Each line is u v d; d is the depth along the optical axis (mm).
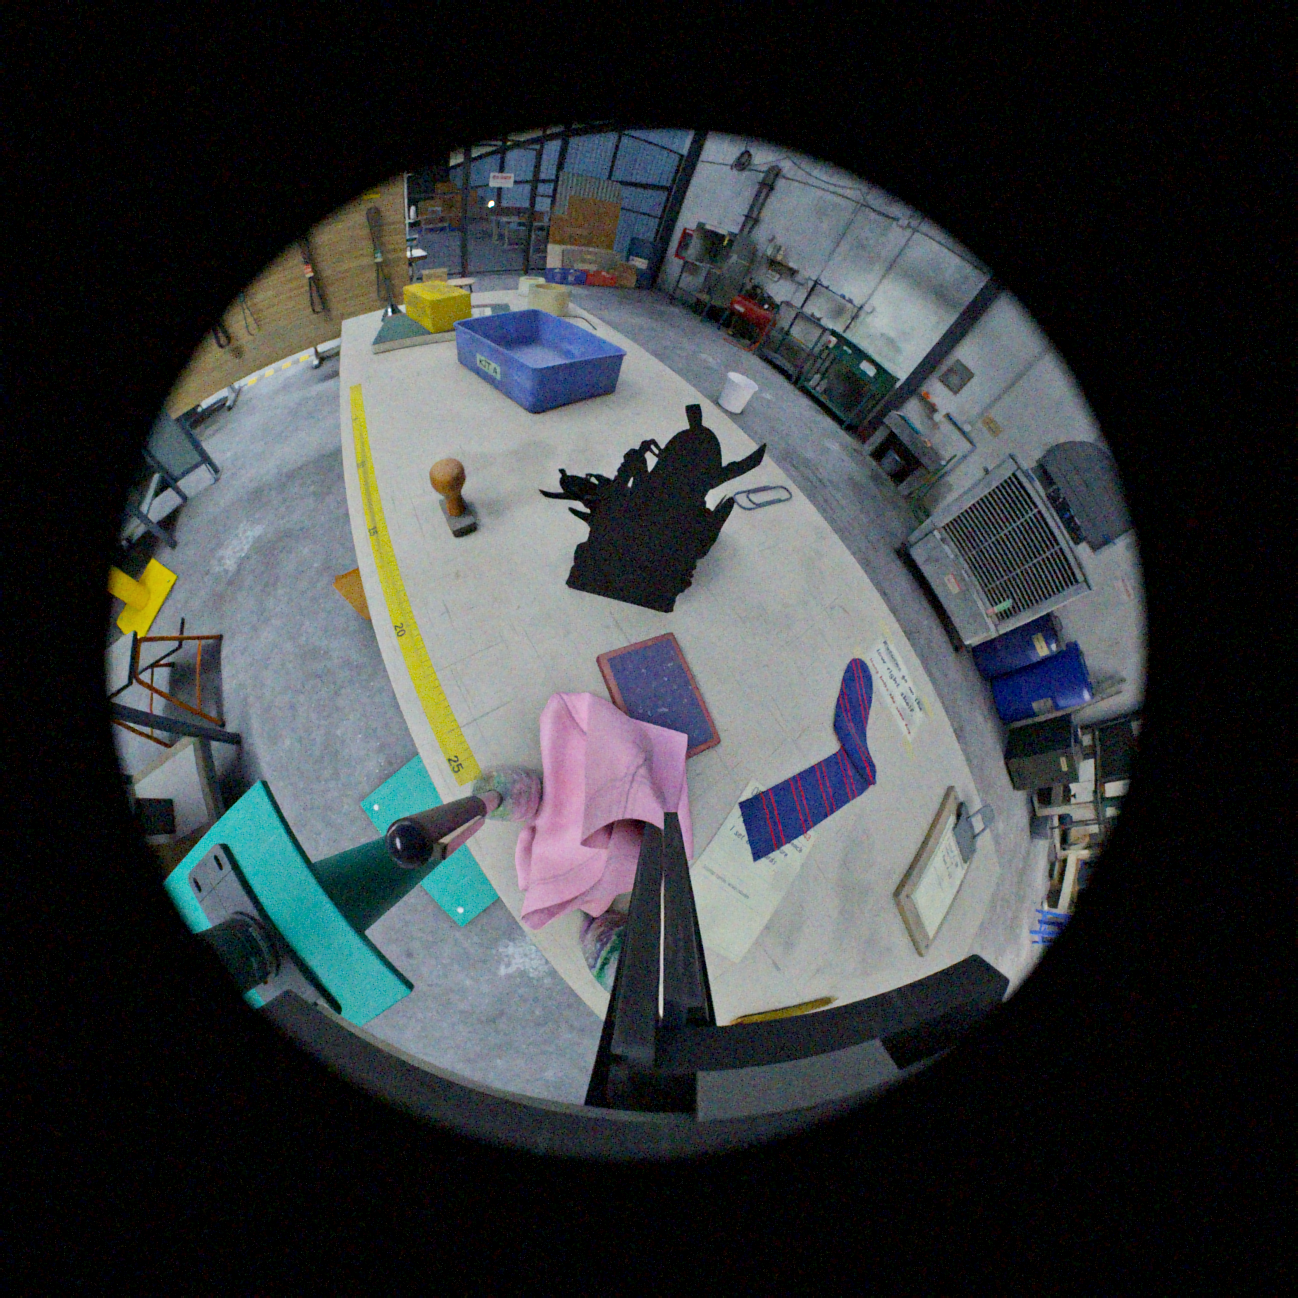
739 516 400
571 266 3220
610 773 132
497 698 251
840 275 2070
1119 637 1197
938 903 249
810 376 3260
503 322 401
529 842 202
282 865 154
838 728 310
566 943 191
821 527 448
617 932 172
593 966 148
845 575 420
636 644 284
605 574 278
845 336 2323
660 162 2102
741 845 249
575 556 263
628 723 180
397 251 777
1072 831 1698
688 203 2517
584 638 287
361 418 324
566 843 202
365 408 333
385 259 781
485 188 4820
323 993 115
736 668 314
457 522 284
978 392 1736
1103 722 1429
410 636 249
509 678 259
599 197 2349
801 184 1430
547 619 285
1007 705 1862
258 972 87
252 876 138
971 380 1728
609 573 276
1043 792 1791
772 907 232
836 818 280
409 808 873
